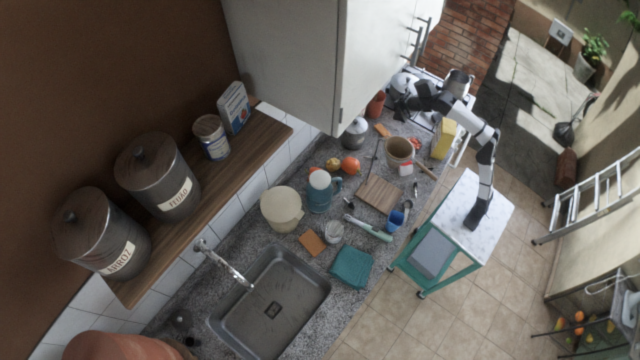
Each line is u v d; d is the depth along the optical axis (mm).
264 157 683
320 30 454
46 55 338
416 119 1485
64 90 401
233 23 578
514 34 3181
